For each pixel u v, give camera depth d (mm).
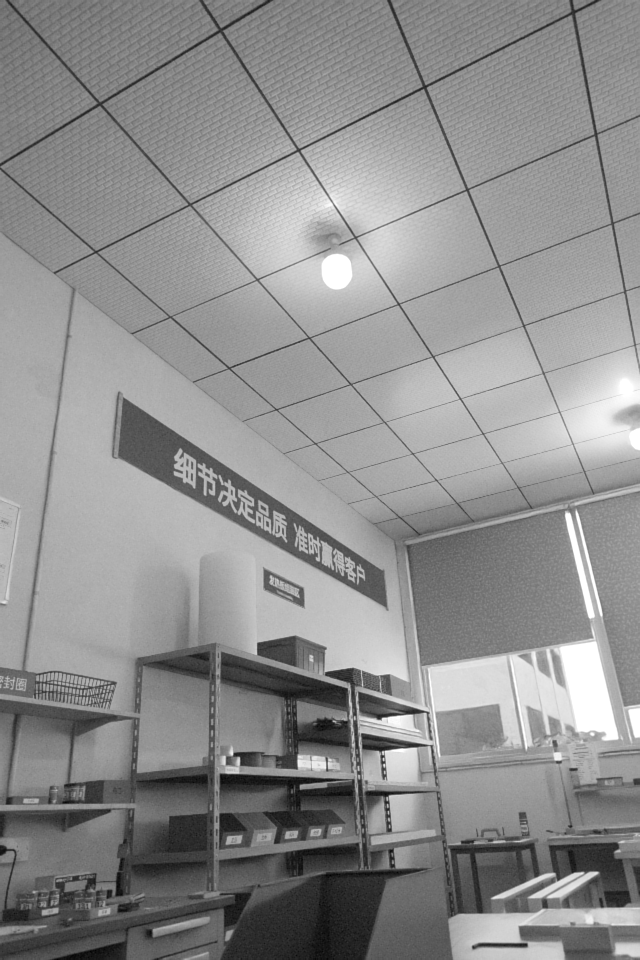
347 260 3451
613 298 4134
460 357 4575
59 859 2807
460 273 3863
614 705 6082
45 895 2278
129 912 2219
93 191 3227
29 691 2599
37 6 2496
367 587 6474
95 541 3451
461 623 6816
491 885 5902
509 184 3334
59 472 3351
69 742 2999
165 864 3319
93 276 3714
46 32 2579
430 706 6793
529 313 4214
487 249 3710
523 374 4798
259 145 3062
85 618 3262
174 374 4479
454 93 2895
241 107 2895
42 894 2275
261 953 927
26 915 2188
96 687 2886
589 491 6657
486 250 3716
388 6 2570
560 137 3117
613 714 6060
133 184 3205
